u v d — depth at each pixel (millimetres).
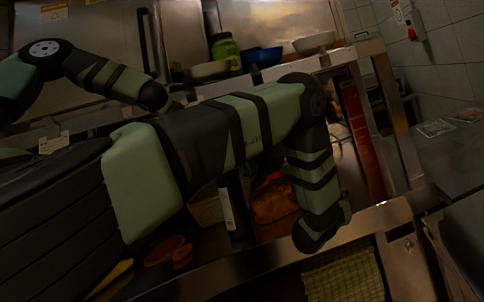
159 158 219
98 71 505
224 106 304
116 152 198
